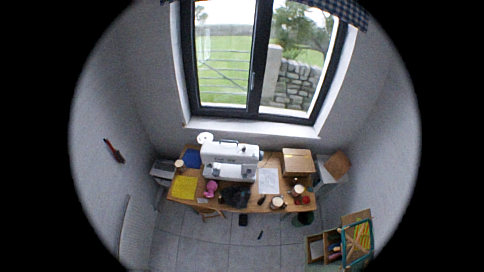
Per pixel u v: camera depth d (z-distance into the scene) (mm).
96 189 551
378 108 832
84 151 468
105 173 687
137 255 718
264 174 1169
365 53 599
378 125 842
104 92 624
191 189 1021
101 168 646
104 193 636
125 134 961
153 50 705
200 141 1078
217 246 1267
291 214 1233
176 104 1051
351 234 646
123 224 705
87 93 441
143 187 1234
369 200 821
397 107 588
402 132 545
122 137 921
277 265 1116
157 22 556
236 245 1296
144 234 967
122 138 921
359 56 634
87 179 469
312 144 1315
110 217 630
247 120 1307
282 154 1244
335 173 1108
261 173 1175
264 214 1589
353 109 967
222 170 1087
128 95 931
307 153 1185
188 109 1213
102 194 604
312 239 1253
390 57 513
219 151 931
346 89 850
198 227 1404
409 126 461
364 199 893
